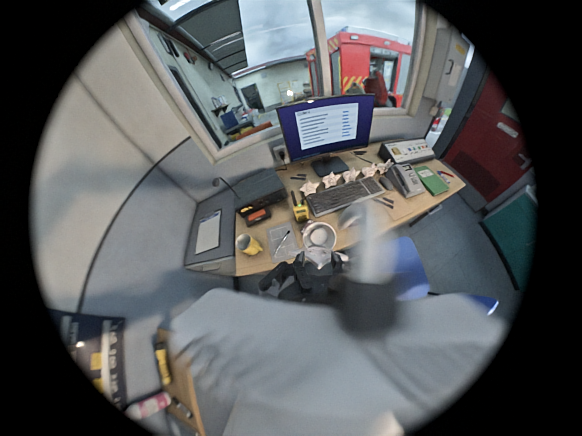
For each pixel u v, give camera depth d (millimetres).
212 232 687
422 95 384
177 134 479
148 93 243
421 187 427
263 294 109
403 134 711
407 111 584
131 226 359
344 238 455
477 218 557
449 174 403
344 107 403
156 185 556
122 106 206
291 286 107
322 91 536
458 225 686
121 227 305
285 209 617
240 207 583
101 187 219
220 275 944
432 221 870
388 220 432
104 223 226
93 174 176
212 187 874
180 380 150
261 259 500
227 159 722
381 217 450
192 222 832
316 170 709
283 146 699
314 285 105
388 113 626
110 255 226
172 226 632
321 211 539
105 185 239
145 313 276
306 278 108
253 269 483
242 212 615
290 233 532
